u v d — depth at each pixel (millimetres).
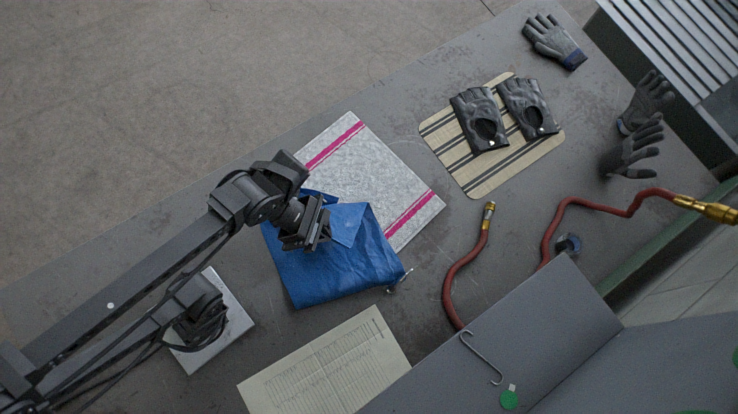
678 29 1462
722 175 1777
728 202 1351
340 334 1094
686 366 624
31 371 555
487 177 1259
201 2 2345
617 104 1384
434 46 2436
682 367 628
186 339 982
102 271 1073
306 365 1065
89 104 2116
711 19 1492
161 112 2146
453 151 1270
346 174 1210
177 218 1129
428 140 1271
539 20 1416
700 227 1304
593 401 710
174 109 2158
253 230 1142
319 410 1041
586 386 777
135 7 2292
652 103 1245
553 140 1319
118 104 2133
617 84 1406
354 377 1070
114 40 2225
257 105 2215
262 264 1121
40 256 1900
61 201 1974
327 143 1230
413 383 834
